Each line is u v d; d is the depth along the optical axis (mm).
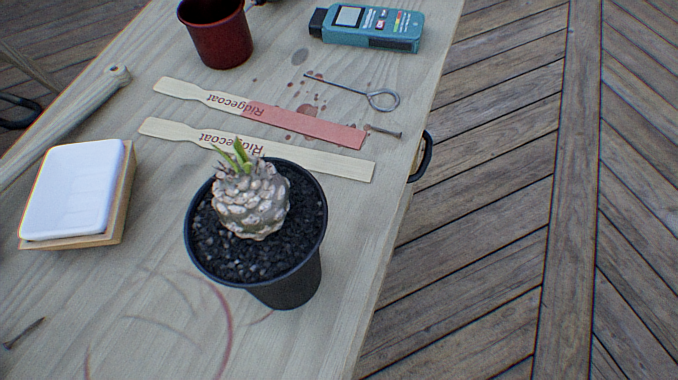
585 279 1161
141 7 2033
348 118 499
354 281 388
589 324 1093
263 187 244
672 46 1662
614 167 1358
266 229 259
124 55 592
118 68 543
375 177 450
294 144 482
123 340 369
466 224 1279
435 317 1130
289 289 317
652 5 1817
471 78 1622
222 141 486
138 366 356
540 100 1554
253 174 243
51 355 365
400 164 457
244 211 246
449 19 591
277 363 352
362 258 400
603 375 1023
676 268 1159
